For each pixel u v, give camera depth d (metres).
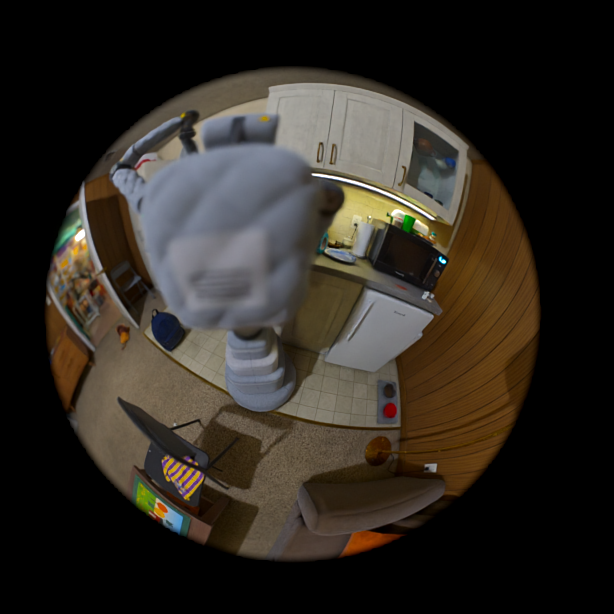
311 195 0.177
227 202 0.150
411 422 0.681
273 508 0.304
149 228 0.128
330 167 0.470
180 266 0.188
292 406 0.941
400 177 0.367
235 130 0.112
